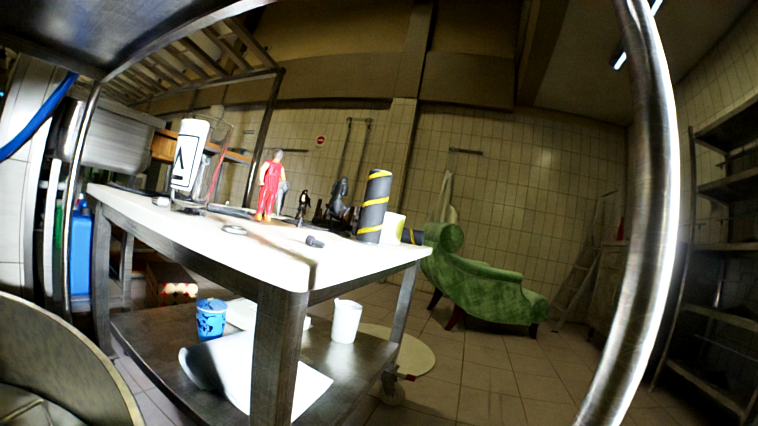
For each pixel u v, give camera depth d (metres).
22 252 0.311
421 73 3.143
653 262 0.079
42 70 0.276
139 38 0.267
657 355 0.981
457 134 3.090
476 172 2.991
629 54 0.091
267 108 2.086
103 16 0.192
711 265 0.882
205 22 0.218
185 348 0.482
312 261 0.242
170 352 0.499
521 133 2.843
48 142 0.529
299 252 0.275
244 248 0.238
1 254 0.247
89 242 0.598
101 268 0.474
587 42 1.510
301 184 3.728
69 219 0.356
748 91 0.492
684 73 1.154
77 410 0.206
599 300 1.808
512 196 2.841
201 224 0.305
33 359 0.180
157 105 5.384
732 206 0.776
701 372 0.631
